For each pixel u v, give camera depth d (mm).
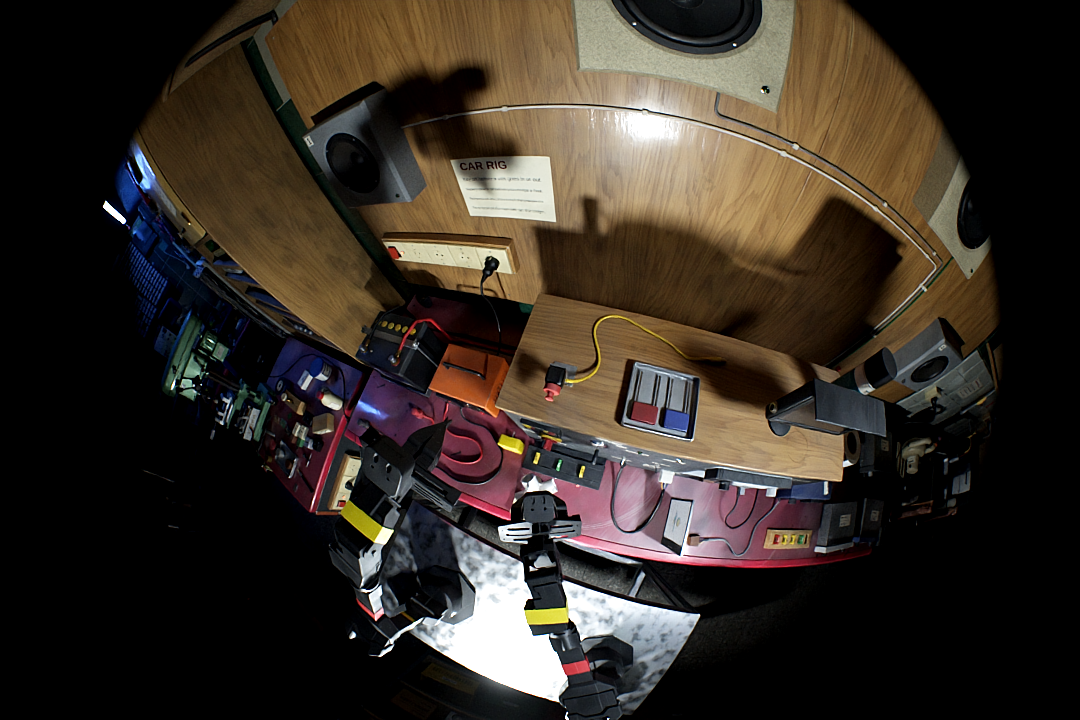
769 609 830
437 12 176
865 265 272
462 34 217
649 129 306
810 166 217
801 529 502
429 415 839
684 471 548
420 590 562
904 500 327
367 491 248
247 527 1251
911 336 271
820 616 609
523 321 955
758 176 288
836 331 444
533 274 723
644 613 536
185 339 485
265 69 181
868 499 413
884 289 269
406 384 857
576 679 237
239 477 1388
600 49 182
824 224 279
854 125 113
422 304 995
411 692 551
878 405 178
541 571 339
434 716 467
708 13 99
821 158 195
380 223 691
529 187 477
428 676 734
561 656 262
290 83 244
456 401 745
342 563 221
